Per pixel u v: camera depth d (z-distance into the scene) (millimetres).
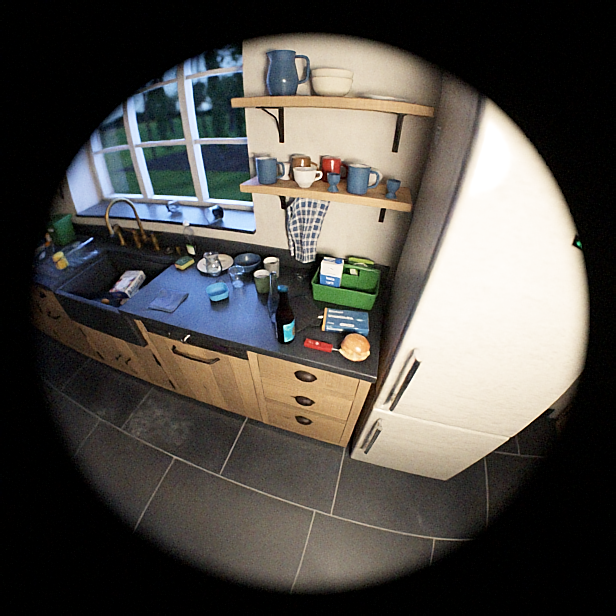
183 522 1163
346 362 913
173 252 1516
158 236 1545
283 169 916
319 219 1181
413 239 897
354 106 678
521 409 759
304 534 1165
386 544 1123
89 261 1464
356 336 904
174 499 1248
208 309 1115
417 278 704
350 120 896
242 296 1194
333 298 1147
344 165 961
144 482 1296
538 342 580
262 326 1043
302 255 1220
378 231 1159
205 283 1268
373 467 1434
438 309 613
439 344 684
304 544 1129
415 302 693
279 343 974
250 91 908
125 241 1607
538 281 486
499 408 786
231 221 1413
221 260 1437
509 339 603
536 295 507
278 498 1298
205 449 1481
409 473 1403
